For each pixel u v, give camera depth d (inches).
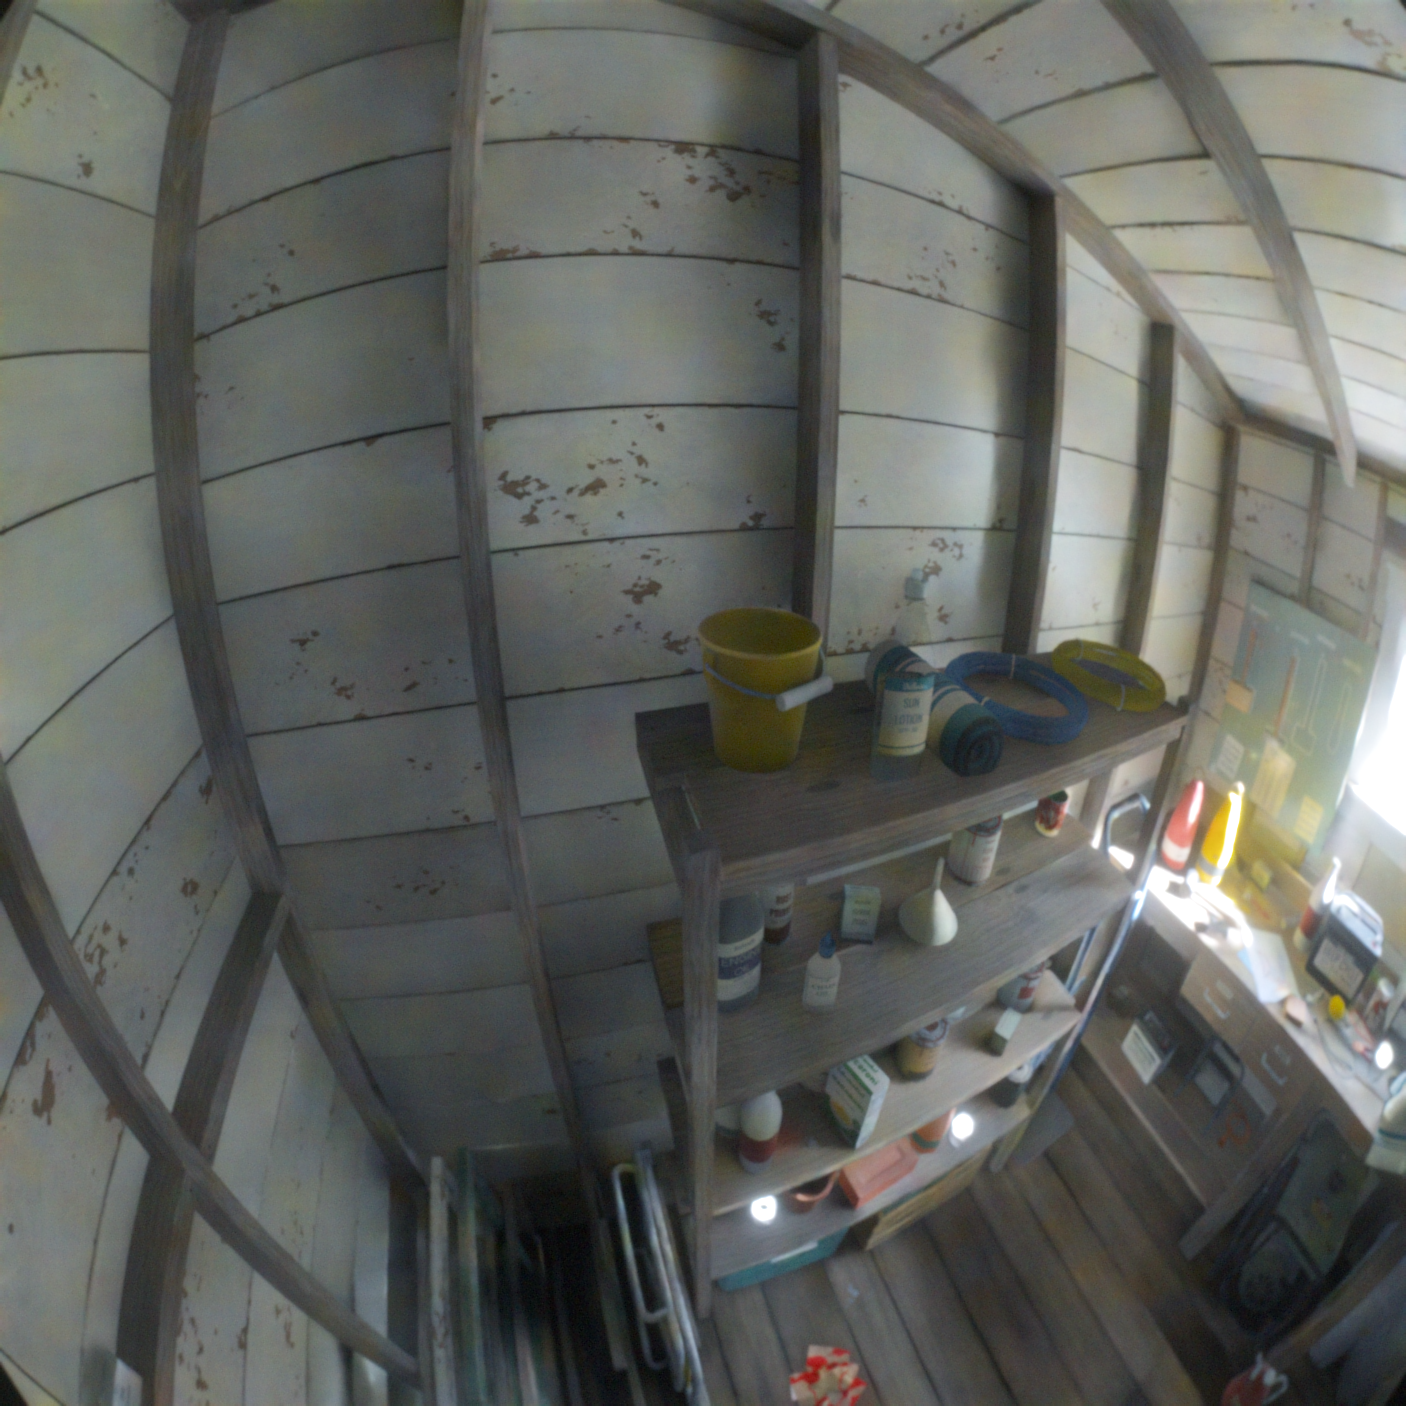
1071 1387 30.32
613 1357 32.67
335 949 38.73
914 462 40.10
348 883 37.30
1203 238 25.85
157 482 22.60
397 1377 28.53
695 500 36.42
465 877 40.19
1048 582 48.47
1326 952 32.50
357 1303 29.17
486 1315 31.03
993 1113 54.36
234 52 14.92
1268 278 23.30
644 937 47.15
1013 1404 31.63
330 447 28.27
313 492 28.53
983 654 40.35
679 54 25.74
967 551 44.26
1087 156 26.70
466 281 24.98
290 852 34.97
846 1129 40.14
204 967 24.76
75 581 15.19
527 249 28.19
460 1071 46.72
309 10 16.25
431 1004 43.12
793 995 36.23
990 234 35.45
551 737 38.80
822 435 33.78
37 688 12.09
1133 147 22.44
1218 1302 28.10
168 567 24.55
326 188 22.41
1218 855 50.50
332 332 25.87
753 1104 36.10
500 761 34.45
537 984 41.10
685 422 34.54
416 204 24.98
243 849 31.99
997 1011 49.73
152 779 22.29
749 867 24.50
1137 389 44.91
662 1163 61.06
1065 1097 66.06
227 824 31.09
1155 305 39.22
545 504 33.66
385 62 20.37
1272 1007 34.17
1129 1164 53.00
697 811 27.68
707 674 28.60
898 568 42.72
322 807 34.91
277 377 25.39
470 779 37.93
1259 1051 34.71
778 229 31.83
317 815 34.95
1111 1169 53.54
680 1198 49.52
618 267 30.14
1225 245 24.35
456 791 37.88
